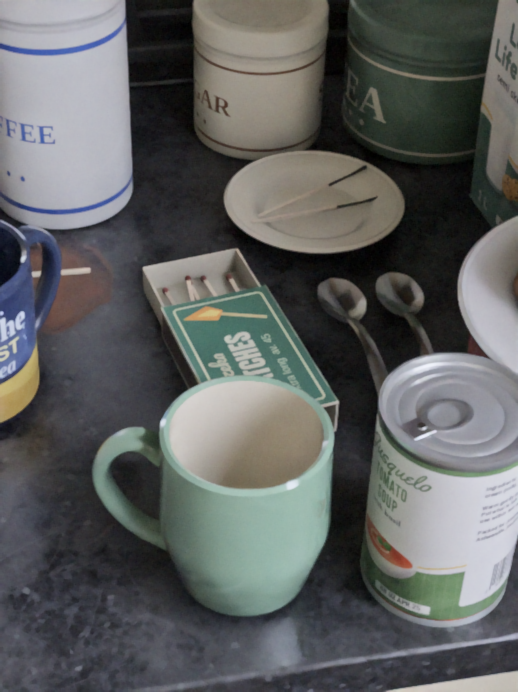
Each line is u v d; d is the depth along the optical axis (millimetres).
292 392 609
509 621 629
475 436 573
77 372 758
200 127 945
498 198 863
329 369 766
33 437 716
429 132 918
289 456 638
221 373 727
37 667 602
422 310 811
